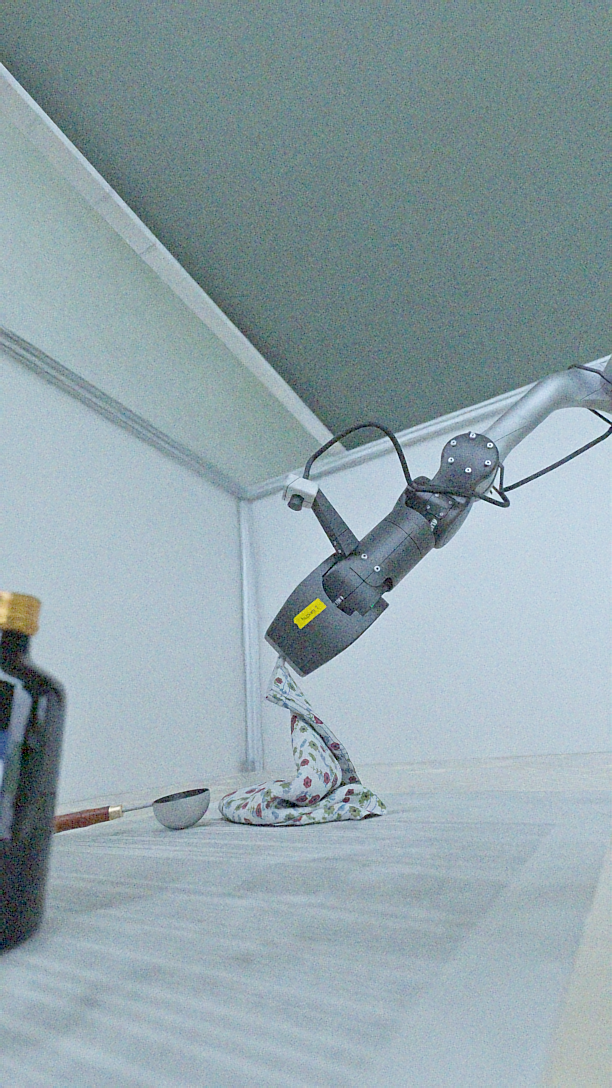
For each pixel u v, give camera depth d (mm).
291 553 1376
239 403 1782
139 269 1425
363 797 418
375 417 2633
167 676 1050
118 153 1393
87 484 989
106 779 861
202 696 1132
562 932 156
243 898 216
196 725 1091
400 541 520
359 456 1326
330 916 185
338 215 1603
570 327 2144
